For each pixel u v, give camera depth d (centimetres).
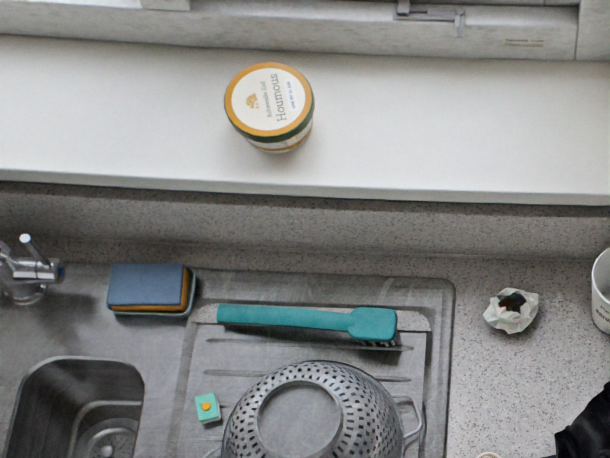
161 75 114.4
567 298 120.5
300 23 110.9
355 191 109.7
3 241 124.2
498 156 110.2
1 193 115.0
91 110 112.8
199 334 119.8
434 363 117.4
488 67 114.4
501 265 122.3
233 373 117.6
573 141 110.7
